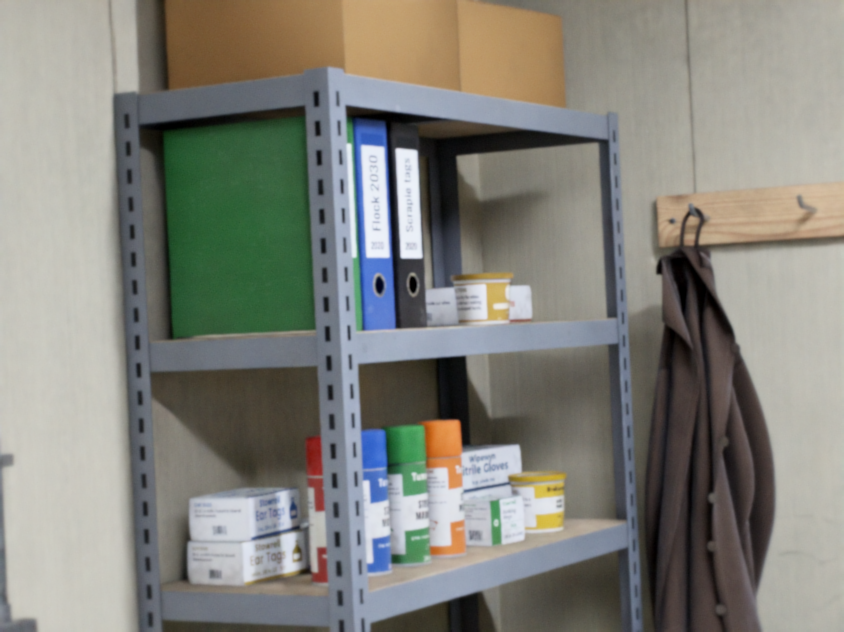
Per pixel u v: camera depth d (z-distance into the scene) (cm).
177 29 276.5
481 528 305.5
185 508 285.1
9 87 256.7
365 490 275.8
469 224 362.1
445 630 348.2
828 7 332.7
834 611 334.4
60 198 264.4
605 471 354.9
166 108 270.4
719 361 330.5
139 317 273.1
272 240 267.9
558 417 359.4
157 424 280.3
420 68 285.5
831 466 334.1
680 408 330.0
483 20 308.3
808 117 334.8
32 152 260.0
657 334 349.4
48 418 260.5
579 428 357.3
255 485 300.3
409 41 282.7
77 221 267.2
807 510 336.4
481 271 365.3
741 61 340.5
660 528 331.3
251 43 271.3
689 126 345.5
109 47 274.7
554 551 307.8
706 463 328.4
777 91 337.4
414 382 342.6
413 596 270.4
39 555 257.8
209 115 266.8
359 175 271.2
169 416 282.8
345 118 260.1
